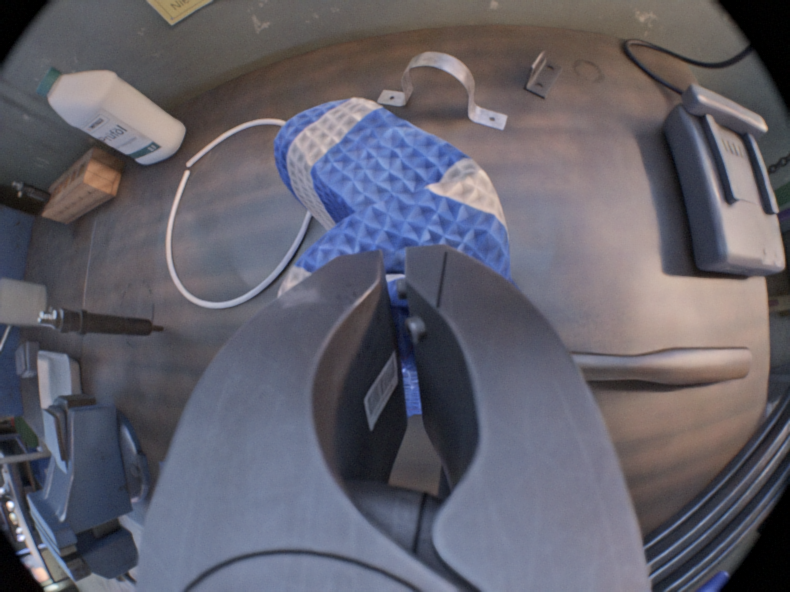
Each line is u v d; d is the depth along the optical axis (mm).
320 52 322
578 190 234
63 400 242
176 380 305
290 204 295
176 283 314
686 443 177
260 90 334
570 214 233
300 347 52
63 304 411
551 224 237
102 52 246
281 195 299
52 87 163
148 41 270
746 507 115
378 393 80
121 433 302
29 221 540
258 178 310
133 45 264
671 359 167
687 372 162
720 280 186
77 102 194
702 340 187
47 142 375
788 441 97
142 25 236
